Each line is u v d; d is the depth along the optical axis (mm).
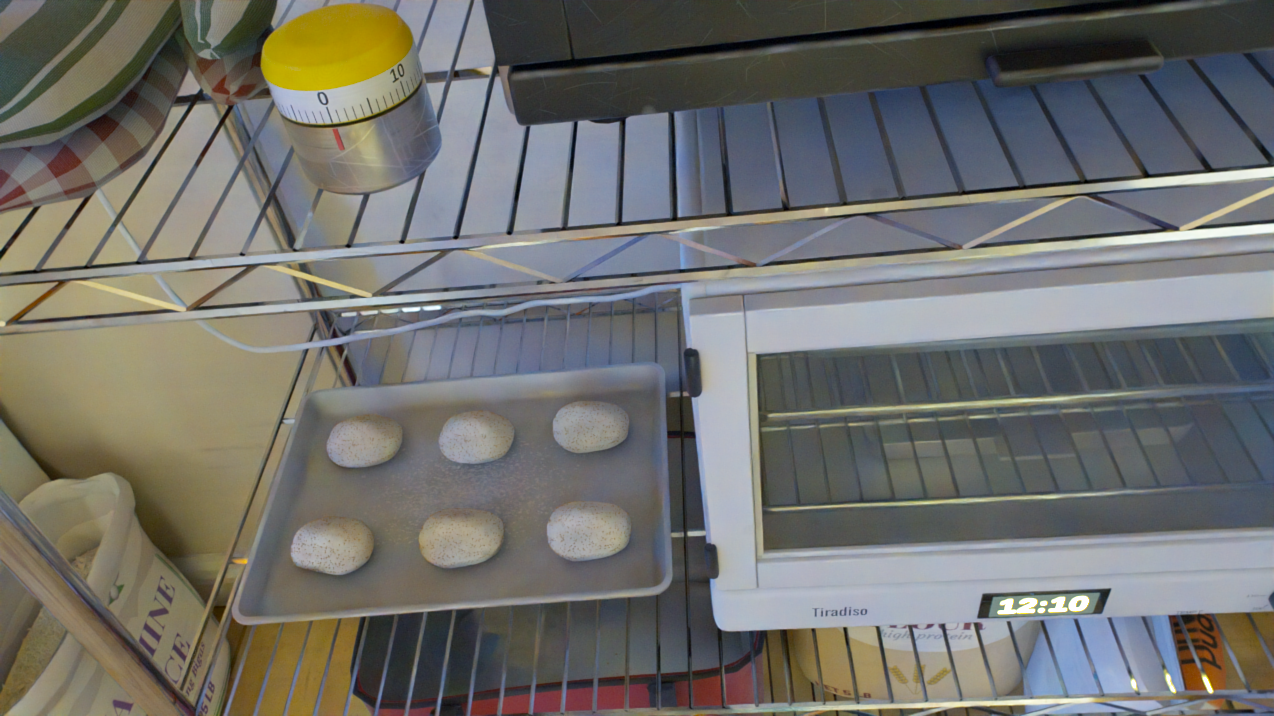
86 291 1031
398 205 949
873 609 662
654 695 792
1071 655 841
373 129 400
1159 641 783
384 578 768
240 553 1350
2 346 1088
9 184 425
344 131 397
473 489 821
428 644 1060
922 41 375
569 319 1014
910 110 586
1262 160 513
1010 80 368
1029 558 618
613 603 1164
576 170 917
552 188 932
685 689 816
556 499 803
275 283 1019
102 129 439
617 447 836
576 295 992
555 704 818
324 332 1005
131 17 451
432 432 874
